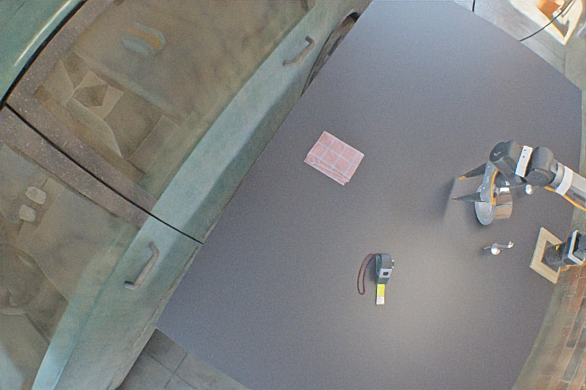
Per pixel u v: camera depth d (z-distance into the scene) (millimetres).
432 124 1001
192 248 1269
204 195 1109
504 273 855
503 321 810
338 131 991
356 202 926
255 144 1294
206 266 874
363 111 1012
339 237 897
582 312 953
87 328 776
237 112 1008
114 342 975
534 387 965
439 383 764
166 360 1523
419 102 1025
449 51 1099
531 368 1079
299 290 856
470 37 1129
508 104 1033
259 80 1020
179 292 852
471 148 977
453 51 1099
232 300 847
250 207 923
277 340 815
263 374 786
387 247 888
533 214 908
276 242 894
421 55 1087
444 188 937
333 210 920
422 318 826
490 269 861
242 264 877
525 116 1020
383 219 911
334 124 998
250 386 775
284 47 1041
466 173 864
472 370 769
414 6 1172
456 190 935
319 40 1283
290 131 991
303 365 794
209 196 1153
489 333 801
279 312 838
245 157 1272
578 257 676
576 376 751
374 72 1058
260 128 1243
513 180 652
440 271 864
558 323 1087
